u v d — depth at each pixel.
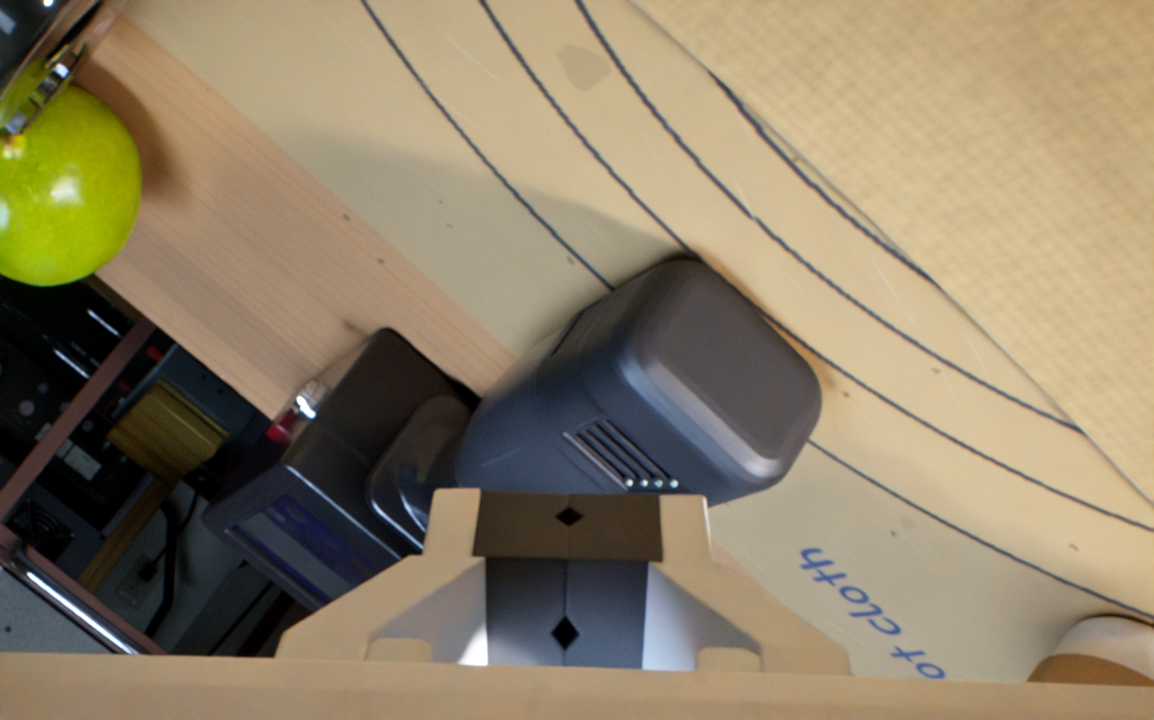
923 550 0.414
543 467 0.401
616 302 0.358
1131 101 0.235
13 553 1.570
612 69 0.313
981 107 0.257
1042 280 0.288
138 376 1.945
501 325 0.442
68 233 0.438
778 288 0.349
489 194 0.384
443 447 0.474
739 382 0.352
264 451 0.514
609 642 0.157
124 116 0.455
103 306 2.772
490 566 0.152
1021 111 0.252
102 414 2.095
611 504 0.161
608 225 0.366
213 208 0.479
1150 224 0.257
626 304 0.349
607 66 0.313
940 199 0.285
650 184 0.342
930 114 0.266
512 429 0.399
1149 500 0.328
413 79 0.356
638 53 0.304
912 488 0.391
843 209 0.311
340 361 0.511
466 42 0.332
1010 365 0.324
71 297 2.746
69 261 0.448
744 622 0.140
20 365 2.728
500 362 0.463
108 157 0.435
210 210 0.481
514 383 0.395
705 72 0.298
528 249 0.397
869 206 0.299
